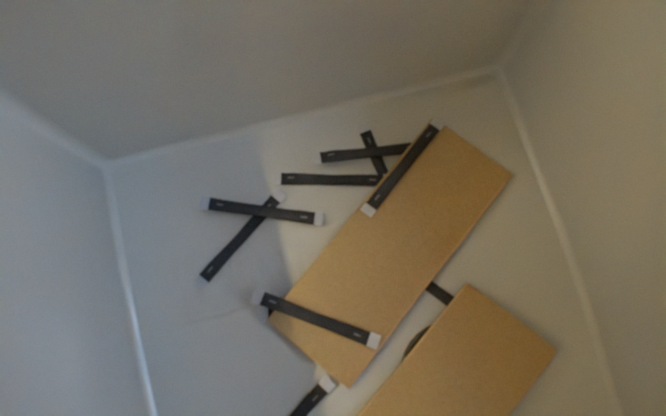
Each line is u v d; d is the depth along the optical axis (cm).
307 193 39.5
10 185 25.5
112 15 22.9
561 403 35.3
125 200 39.4
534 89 37.3
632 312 31.1
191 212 39.2
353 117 41.1
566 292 37.4
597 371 35.8
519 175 39.7
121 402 31.6
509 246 38.3
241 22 26.7
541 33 34.0
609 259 32.8
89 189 36.2
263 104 37.4
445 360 34.7
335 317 35.9
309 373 36.1
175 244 38.5
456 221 37.6
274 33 28.6
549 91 35.2
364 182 38.8
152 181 39.8
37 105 28.5
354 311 36.1
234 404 35.6
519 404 35.4
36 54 23.7
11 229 24.6
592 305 36.5
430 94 41.5
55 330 26.3
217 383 36.0
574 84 31.8
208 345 36.7
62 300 28.1
